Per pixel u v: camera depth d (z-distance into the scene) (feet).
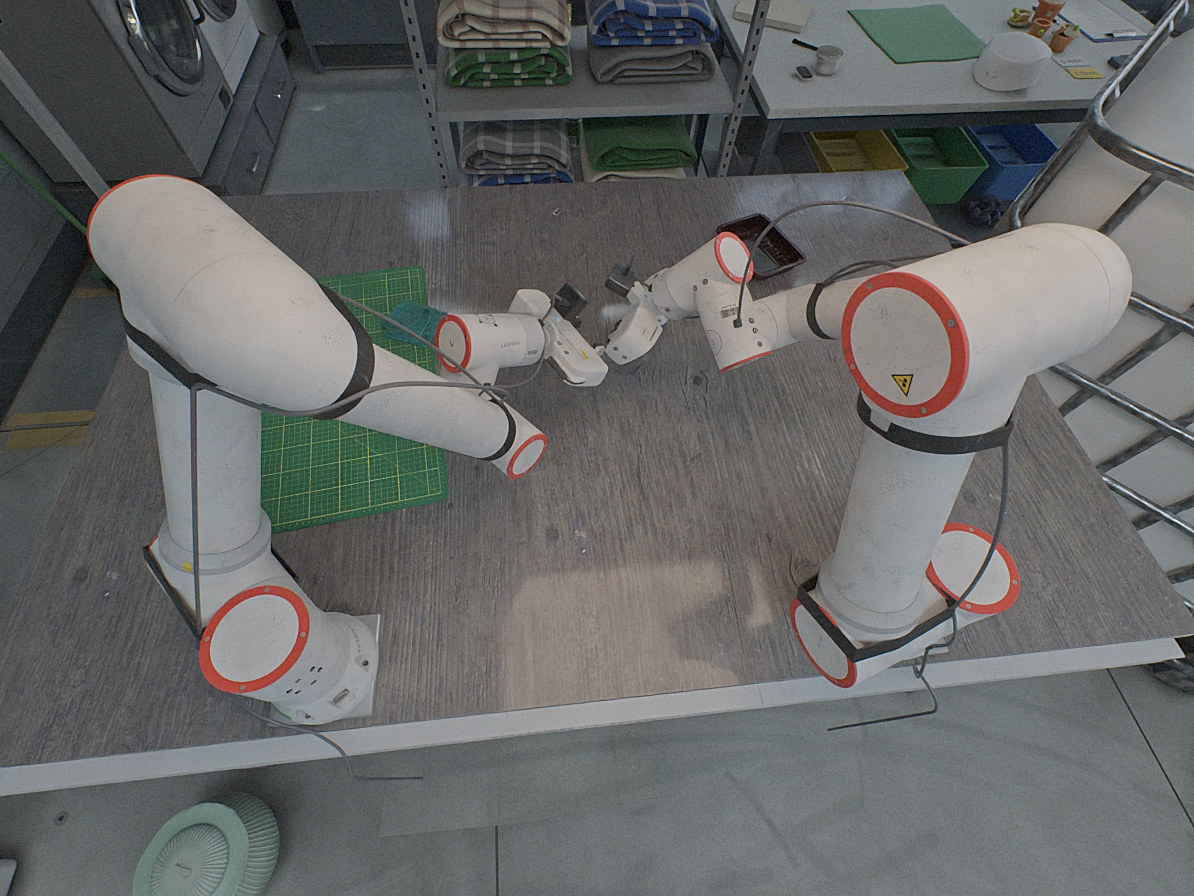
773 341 2.671
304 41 11.380
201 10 7.308
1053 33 6.004
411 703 2.616
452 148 9.576
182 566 2.073
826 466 3.347
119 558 2.939
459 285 4.058
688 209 4.586
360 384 1.513
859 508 1.843
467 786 4.746
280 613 2.098
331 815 4.615
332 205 4.490
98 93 6.552
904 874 4.514
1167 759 4.997
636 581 2.949
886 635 2.051
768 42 5.824
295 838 4.529
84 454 3.254
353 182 9.013
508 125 6.130
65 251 7.560
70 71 6.333
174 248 1.368
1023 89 5.459
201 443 1.783
